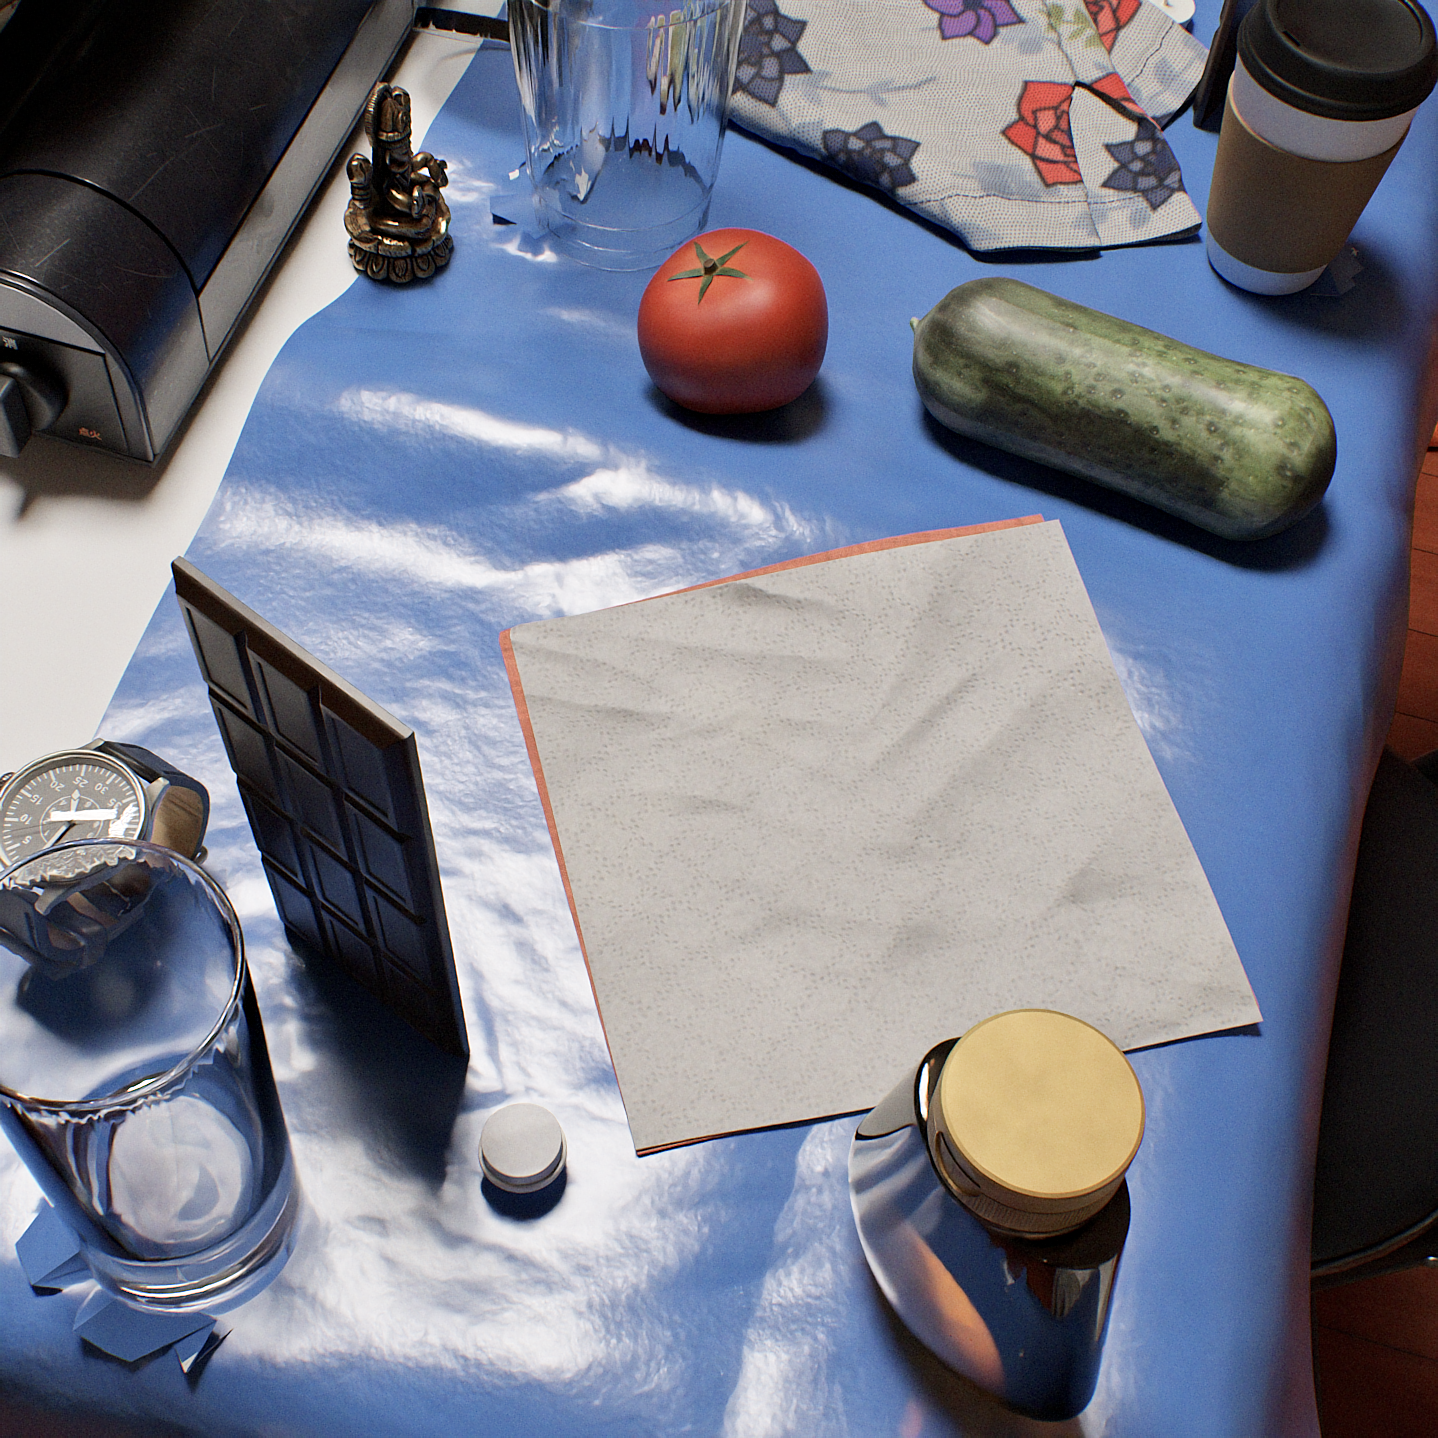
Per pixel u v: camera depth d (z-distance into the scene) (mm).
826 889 638
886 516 706
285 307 763
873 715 673
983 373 706
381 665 679
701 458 711
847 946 628
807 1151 596
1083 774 661
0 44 763
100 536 704
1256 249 760
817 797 656
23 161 683
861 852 646
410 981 574
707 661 682
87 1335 555
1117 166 811
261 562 700
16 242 660
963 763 664
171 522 708
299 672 471
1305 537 720
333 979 619
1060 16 843
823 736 669
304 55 745
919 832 650
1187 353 699
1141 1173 592
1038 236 783
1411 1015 909
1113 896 635
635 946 626
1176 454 693
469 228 786
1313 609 701
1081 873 640
